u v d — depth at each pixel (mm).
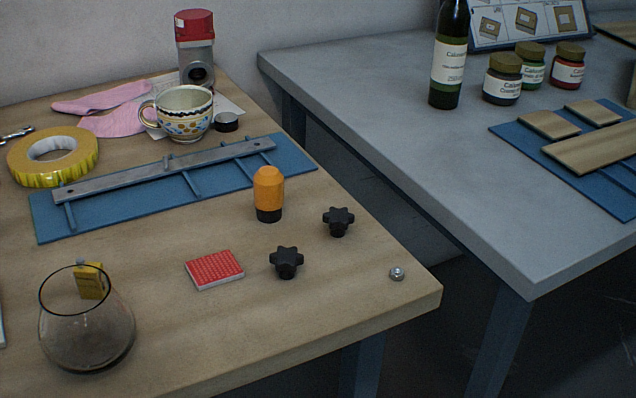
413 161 895
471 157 912
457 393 1547
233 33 1193
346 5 1287
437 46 988
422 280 678
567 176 869
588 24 1457
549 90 1150
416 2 1375
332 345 624
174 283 659
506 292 791
